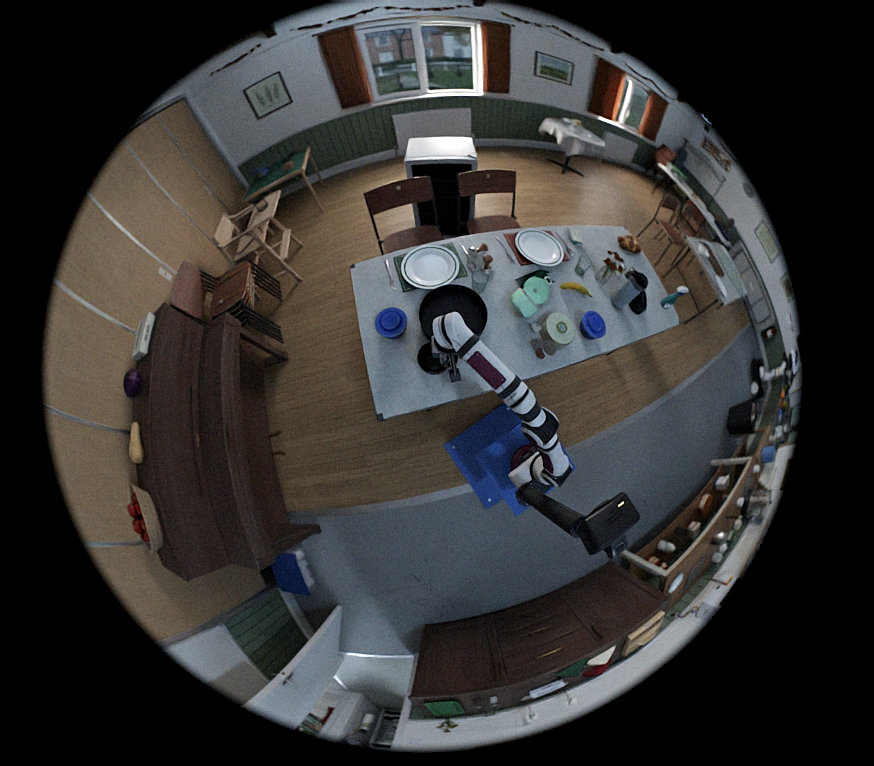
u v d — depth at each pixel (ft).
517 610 3.647
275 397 5.938
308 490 5.255
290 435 5.642
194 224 4.259
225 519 2.767
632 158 7.153
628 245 3.295
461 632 3.382
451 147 4.108
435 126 6.867
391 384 3.212
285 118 4.708
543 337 3.097
